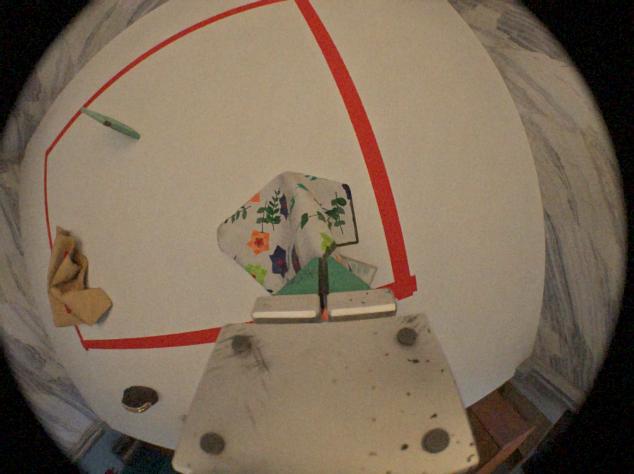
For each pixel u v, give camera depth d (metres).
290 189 0.230
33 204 0.303
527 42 0.120
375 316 0.072
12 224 0.268
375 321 0.063
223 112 0.281
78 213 0.304
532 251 0.297
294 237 0.195
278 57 0.268
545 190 0.264
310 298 0.079
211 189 0.296
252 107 0.280
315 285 0.094
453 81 0.263
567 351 0.190
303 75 0.273
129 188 0.297
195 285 0.314
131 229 0.305
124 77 0.267
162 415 0.363
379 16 0.249
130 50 0.256
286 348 0.058
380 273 0.306
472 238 0.297
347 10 0.249
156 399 0.329
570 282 0.213
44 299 0.342
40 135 0.274
